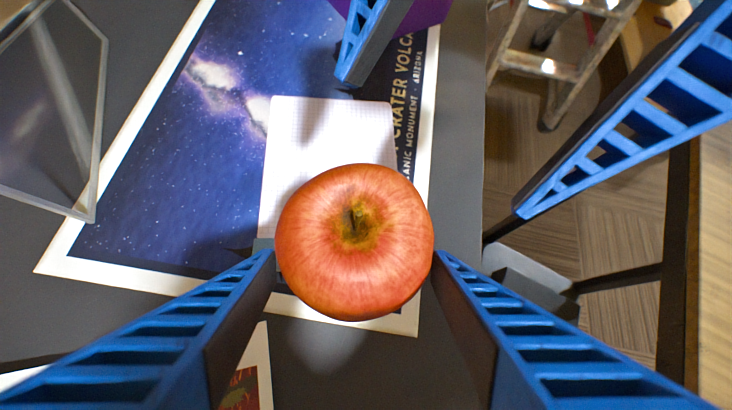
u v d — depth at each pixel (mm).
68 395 59
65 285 236
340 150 306
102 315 232
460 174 328
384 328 255
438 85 378
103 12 353
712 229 379
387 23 104
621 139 81
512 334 80
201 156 296
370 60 112
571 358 72
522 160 1499
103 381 59
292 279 107
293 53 367
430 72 384
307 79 353
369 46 105
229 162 297
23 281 234
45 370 59
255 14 385
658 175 1579
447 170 328
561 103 1444
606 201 1466
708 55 73
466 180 326
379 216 107
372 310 104
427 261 110
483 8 455
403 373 243
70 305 232
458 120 359
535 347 70
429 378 244
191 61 341
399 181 111
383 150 313
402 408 233
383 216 106
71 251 246
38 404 52
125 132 295
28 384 56
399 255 100
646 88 76
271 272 120
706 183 409
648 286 1311
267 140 299
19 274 235
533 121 1616
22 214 253
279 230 111
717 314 332
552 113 1498
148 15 361
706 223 381
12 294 229
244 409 215
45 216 255
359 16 104
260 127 318
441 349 254
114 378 58
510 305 88
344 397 231
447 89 377
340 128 317
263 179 282
